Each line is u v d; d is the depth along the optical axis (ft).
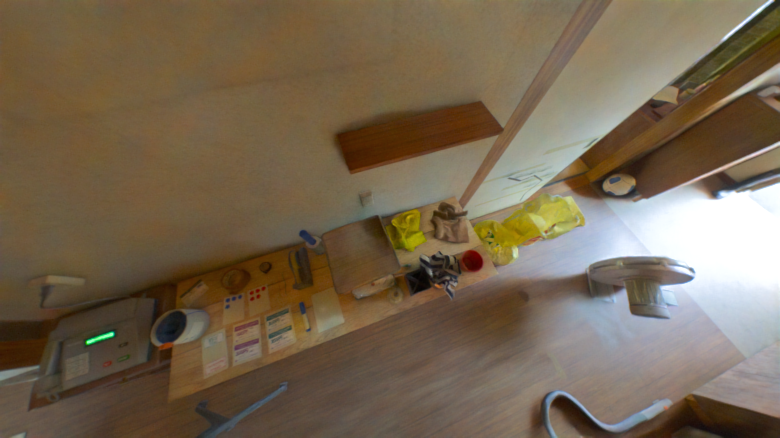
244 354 2.748
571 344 5.041
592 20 1.671
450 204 3.533
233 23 1.018
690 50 2.643
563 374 4.778
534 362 4.870
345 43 1.245
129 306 2.590
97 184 1.479
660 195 6.953
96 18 0.872
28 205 1.445
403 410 4.457
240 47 1.103
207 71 1.143
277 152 1.756
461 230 3.533
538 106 2.593
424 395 4.572
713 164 5.087
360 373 4.722
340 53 1.281
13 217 1.483
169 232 2.167
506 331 5.137
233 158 1.665
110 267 2.342
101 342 2.517
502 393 4.611
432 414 4.437
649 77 2.865
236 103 1.328
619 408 4.533
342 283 2.313
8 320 2.573
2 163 1.192
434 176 3.030
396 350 4.926
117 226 1.868
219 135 1.468
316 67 1.303
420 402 4.519
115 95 1.101
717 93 4.335
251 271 3.215
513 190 5.264
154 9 0.902
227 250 2.881
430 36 1.369
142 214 1.845
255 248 3.104
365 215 3.388
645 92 3.189
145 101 1.165
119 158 1.378
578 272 5.796
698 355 4.987
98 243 1.968
